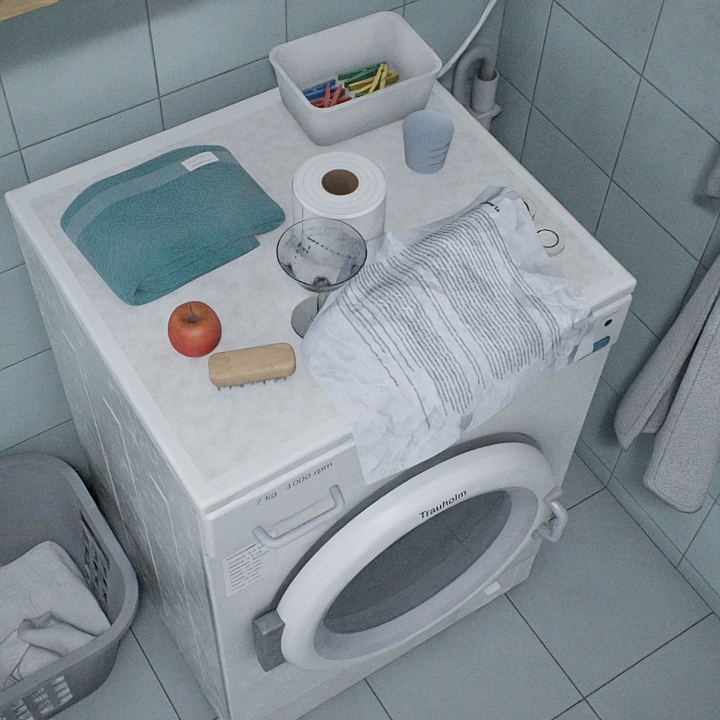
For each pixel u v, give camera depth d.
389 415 1.245
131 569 1.751
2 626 1.933
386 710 1.906
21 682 1.640
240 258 1.365
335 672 1.805
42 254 1.362
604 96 1.677
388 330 1.274
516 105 1.886
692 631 2.006
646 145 1.642
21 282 1.635
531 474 1.498
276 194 1.430
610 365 1.978
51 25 1.357
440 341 1.284
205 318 1.239
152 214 1.329
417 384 1.258
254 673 1.607
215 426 1.222
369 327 1.282
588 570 2.070
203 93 1.570
